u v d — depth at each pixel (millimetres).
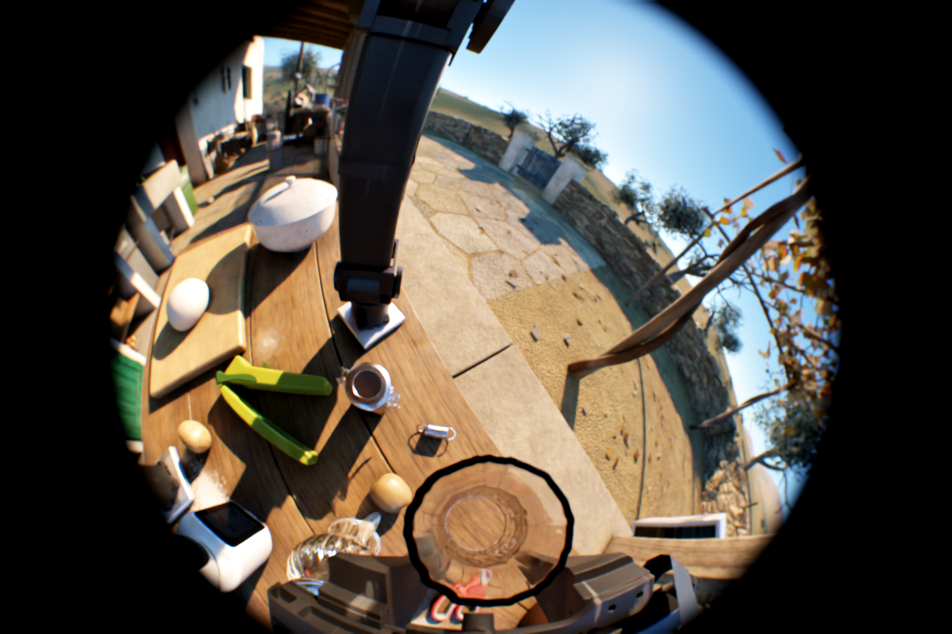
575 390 1472
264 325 213
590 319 2162
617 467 1199
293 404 189
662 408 1970
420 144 4043
